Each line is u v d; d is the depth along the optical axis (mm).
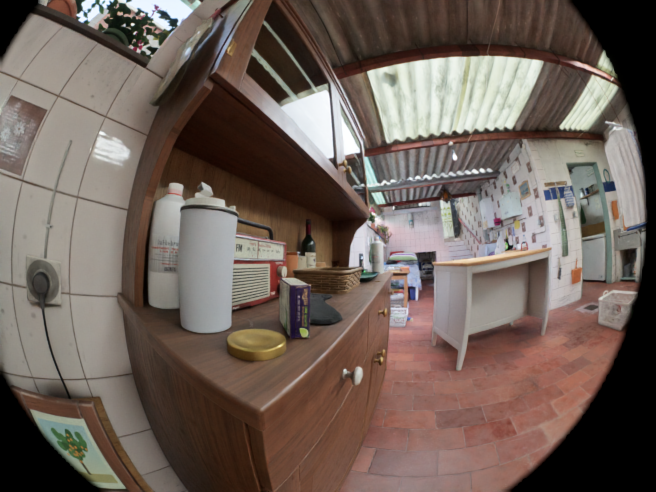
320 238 1261
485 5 464
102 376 186
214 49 295
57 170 183
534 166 1516
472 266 1124
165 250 291
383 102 1820
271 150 506
